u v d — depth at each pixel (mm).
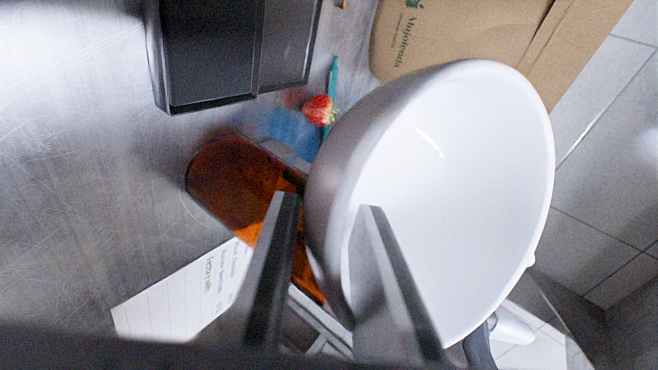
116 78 148
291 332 1454
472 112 111
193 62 164
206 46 165
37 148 136
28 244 153
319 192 73
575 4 230
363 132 66
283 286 53
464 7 273
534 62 264
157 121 179
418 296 56
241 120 238
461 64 72
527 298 670
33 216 149
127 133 167
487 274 118
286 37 228
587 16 229
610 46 438
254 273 54
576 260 579
